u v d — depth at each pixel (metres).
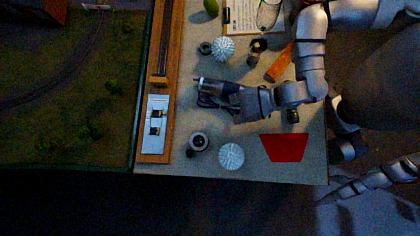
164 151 0.671
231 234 1.397
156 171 0.677
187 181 1.481
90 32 0.796
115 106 0.730
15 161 0.707
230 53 0.708
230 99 0.603
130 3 0.815
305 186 1.437
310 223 1.388
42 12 0.755
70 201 1.493
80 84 0.754
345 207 1.398
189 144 0.690
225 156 0.614
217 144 0.685
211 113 0.709
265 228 1.394
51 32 0.804
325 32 0.465
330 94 0.822
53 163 0.699
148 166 0.682
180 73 0.745
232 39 0.763
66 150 0.706
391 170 0.643
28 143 0.717
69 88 0.753
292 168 0.658
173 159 0.682
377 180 0.660
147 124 0.689
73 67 0.768
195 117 0.709
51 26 0.809
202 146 0.653
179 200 1.457
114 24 0.800
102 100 0.737
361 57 1.612
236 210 1.426
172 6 0.784
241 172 0.663
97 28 0.798
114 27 0.797
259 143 0.680
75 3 0.825
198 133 0.665
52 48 0.790
